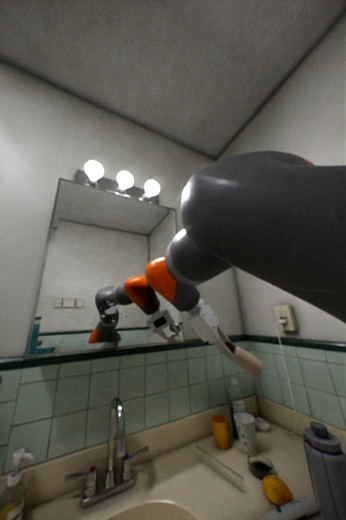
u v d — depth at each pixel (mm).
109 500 511
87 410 627
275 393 867
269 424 840
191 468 610
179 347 842
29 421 555
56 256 615
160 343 685
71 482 547
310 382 747
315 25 821
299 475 571
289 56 917
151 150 1191
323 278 125
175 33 831
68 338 559
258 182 147
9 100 855
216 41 859
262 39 857
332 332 709
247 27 820
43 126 893
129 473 562
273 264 148
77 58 900
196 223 198
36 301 552
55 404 593
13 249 681
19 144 812
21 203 742
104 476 570
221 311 1038
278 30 832
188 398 793
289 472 583
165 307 739
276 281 159
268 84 1026
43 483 521
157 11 770
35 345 519
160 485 552
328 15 794
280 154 204
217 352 931
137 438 655
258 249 151
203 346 905
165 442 691
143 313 690
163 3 751
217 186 172
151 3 750
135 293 700
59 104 976
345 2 762
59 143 904
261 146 1106
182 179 1242
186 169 1295
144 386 729
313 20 806
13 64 914
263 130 1106
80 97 1058
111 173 990
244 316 1083
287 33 841
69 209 685
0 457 508
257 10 775
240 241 161
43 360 610
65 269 615
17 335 611
